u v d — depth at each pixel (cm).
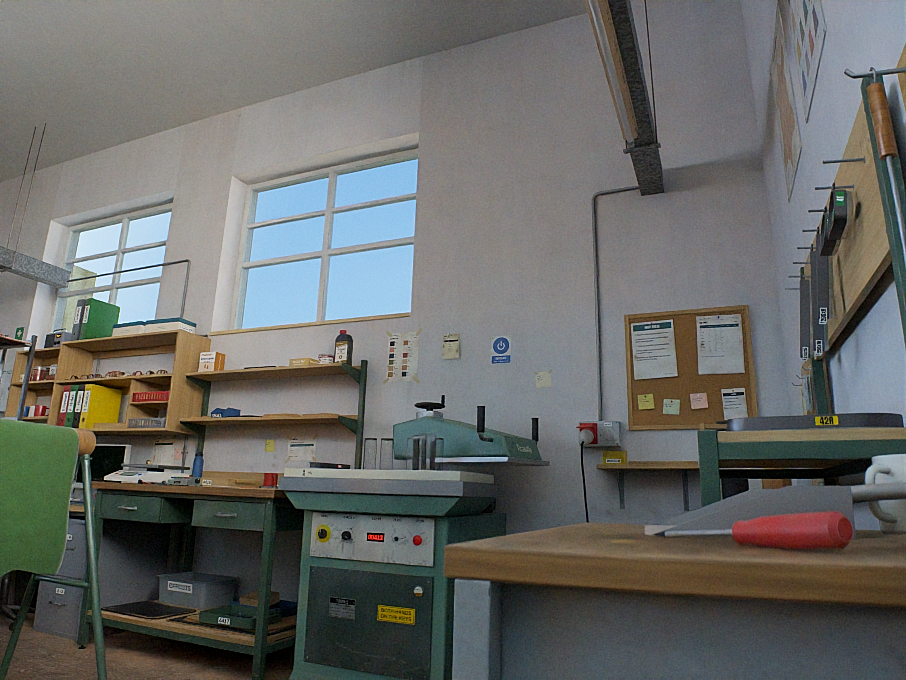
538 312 339.8
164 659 304.2
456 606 46.7
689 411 295.4
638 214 330.3
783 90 217.1
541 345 334.5
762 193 306.8
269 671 294.1
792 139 208.7
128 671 280.4
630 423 304.6
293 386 393.9
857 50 120.5
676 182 326.0
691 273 311.7
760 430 105.0
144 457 431.8
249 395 406.6
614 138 346.4
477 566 46.9
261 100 470.1
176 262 463.4
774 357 286.9
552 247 345.7
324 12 379.7
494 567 46.3
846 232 117.7
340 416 344.8
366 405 369.1
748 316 294.3
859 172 113.3
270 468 386.0
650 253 322.6
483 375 343.8
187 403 407.9
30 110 483.5
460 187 379.6
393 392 363.9
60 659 291.2
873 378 131.4
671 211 323.4
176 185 488.4
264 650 271.1
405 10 376.9
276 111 462.3
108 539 351.4
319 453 374.2
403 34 397.6
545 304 339.2
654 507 292.4
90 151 545.7
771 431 97.6
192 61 426.2
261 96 465.1
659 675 42.8
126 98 468.5
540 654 46.3
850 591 37.1
